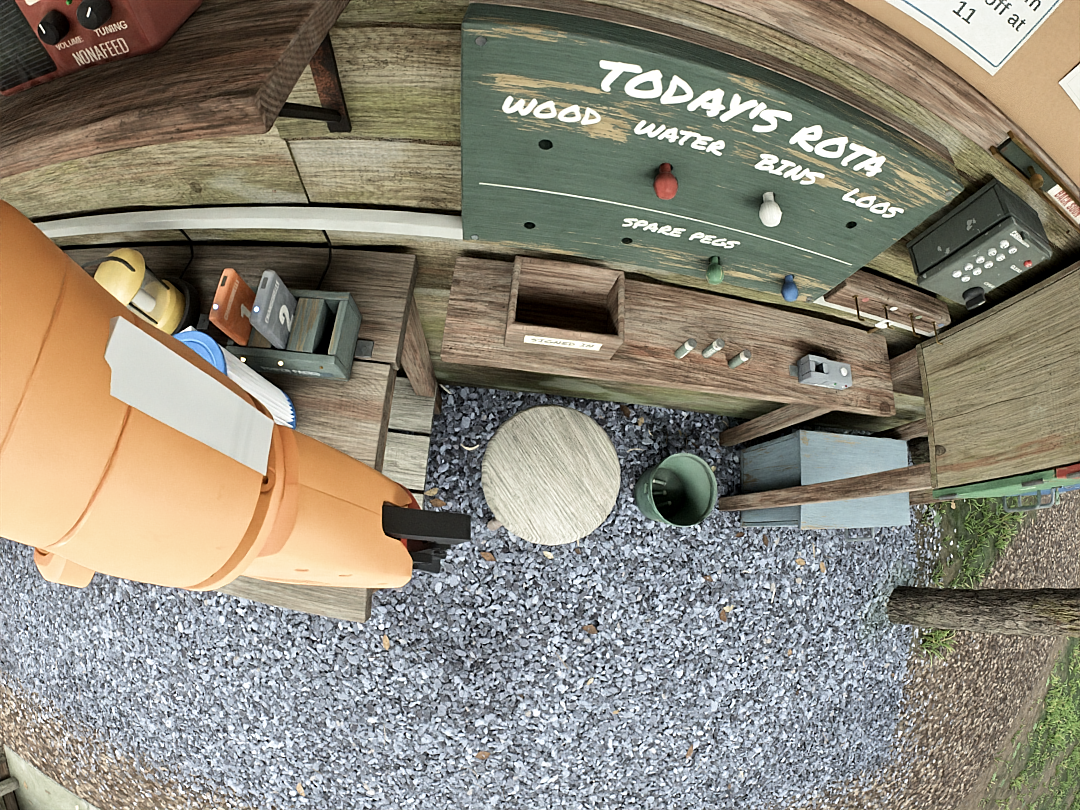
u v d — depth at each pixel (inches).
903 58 8.76
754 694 51.97
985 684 55.68
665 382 25.82
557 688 49.95
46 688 35.45
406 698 46.87
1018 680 56.76
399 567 7.50
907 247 18.99
